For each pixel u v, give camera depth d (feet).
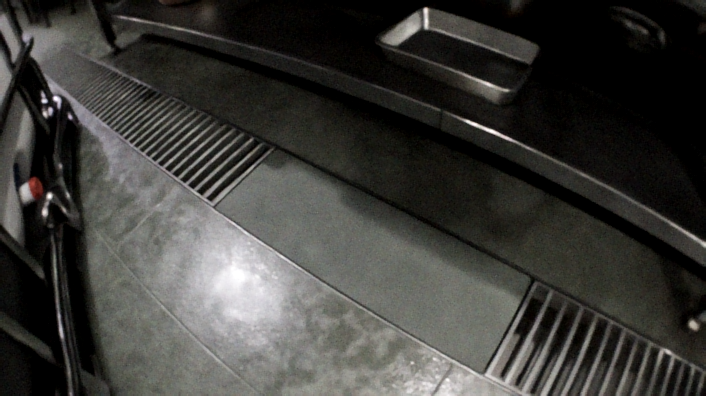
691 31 2.385
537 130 1.793
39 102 2.499
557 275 1.907
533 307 1.994
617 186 1.539
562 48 2.258
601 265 1.897
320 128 2.760
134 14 3.375
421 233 2.171
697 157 1.588
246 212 2.374
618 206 1.558
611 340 1.713
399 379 1.693
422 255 2.087
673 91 1.956
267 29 2.644
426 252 2.096
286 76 3.205
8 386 1.017
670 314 1.620
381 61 2.238
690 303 1.620
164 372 1.778
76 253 2.216
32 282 1.788
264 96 3.063
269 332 1.895
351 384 1.701
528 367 1.917
